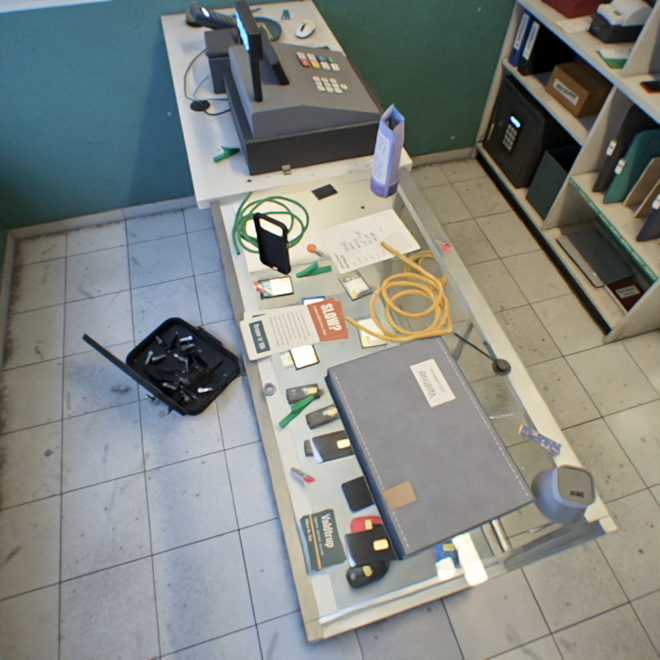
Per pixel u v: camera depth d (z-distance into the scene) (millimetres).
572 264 2258
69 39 1787
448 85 2435
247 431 1869
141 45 1876
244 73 1246
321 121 1218
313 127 1226
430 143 2712
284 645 1474
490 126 2635
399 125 1094
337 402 913
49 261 2340
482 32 2251
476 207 2624
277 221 969
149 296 2231
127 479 1753
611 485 1776
